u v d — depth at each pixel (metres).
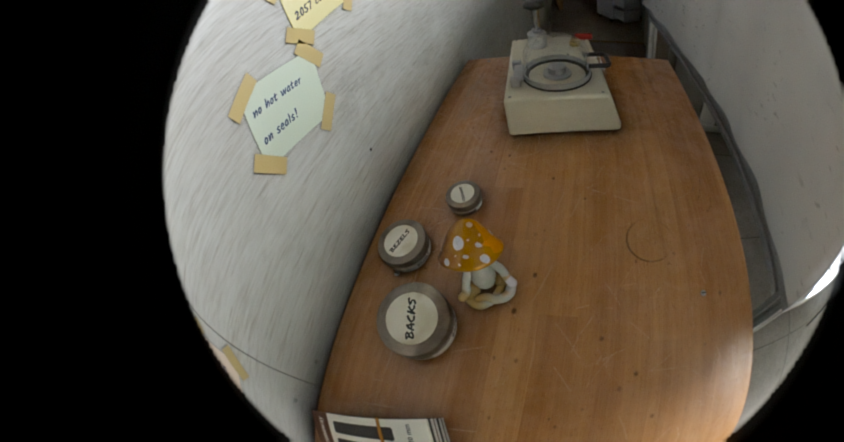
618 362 0.247
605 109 0.446
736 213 1.242
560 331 0.283
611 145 0.460
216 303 0.135
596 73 0.475
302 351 0.241
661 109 0.508
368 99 0.394
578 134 0.488
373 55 0.392
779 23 0.244
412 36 0.493
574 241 0.357
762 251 1.055
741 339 0.218
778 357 0.625
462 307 0.317
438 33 0.594
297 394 0.202
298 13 0.235
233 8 0.138
